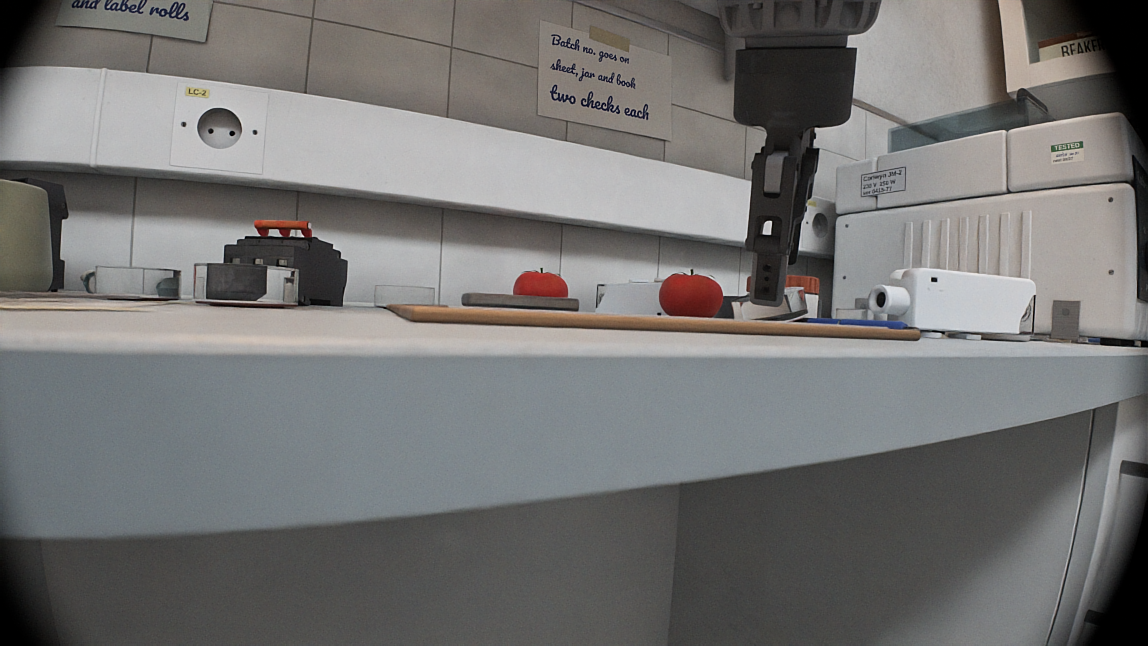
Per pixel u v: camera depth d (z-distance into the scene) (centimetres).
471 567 63.0
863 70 92.3
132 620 47.1
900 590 46.6
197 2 47.1
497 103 61.6
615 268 69.9
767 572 61.3
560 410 9.6
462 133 56.0
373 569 57.9
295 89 52.0
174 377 7.0
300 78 52.1
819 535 55.2
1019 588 37.2
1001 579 38.6
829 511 54.3
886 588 47.9
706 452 11.2
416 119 53.9
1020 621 36.7
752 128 79.3
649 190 66.9
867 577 49.8
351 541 56.7
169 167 44.4
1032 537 36.8
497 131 57.7
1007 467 39.1
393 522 58.6
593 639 71.4
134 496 6.8
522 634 66.5
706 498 71.3
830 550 53.9
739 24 30.5
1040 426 37.1
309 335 8.2
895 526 47.6
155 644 48.1
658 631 76.4
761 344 12.6
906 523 46.7
